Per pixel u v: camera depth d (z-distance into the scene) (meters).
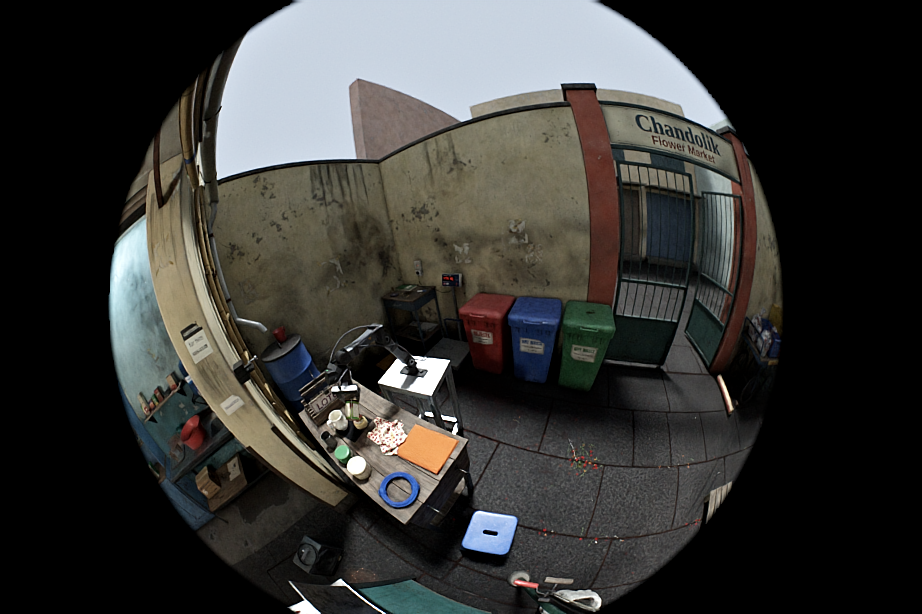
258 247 1.390
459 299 2.726
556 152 1.365
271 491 0.922
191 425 0.568
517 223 1.904
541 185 1.600
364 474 0.669
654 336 1.486
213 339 0.459
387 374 1.328
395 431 0.911
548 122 1.243
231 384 0.516
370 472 0.704
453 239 2.386
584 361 1.553
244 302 1.328
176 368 0.607
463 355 2.532
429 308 3.106
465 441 0.835
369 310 2.688
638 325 1.584
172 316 0.272
